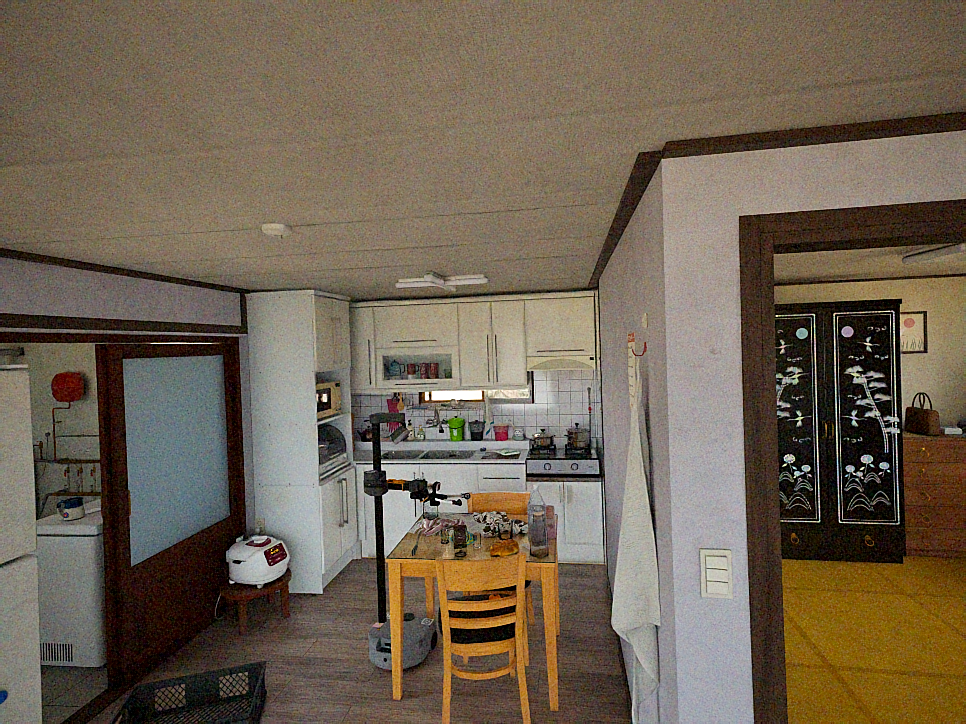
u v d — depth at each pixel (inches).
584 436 167.90
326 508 150.05
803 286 181.28
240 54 31.75
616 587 62.99
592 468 160.73
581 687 105.61
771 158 48.40
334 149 46.86
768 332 48.58
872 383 156.55
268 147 46.01
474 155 49.37
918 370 176.77
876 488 157.12
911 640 119.32
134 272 109.10
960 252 106.16
